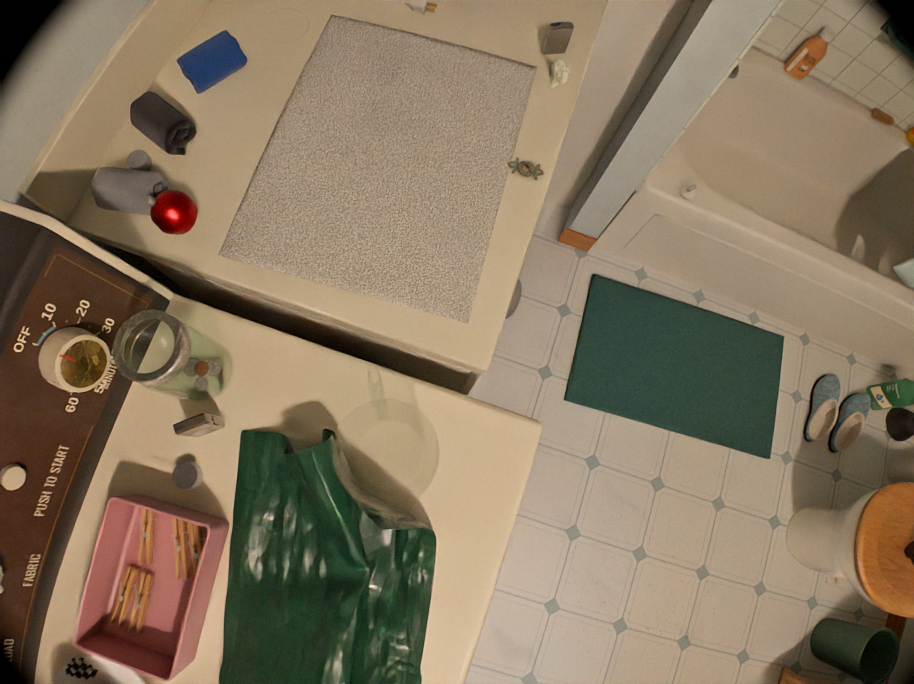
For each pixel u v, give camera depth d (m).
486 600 0.542
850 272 1.303
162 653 0.483
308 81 0.669
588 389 1.543
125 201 0.567
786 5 1.272
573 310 1.613
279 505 0.537
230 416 0.553
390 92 0.680
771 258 1.380
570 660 1.380
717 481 1.542
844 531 1.200
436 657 0.522
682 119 1.011
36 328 0.417
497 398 1.523
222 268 0.604
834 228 1.718
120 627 0.487
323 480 0.488
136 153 0.610
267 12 0.696
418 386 0.584
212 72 0.624
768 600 1.476
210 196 0.623
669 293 1.664
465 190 0.658
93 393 0.494
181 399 0.551
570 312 1.610
